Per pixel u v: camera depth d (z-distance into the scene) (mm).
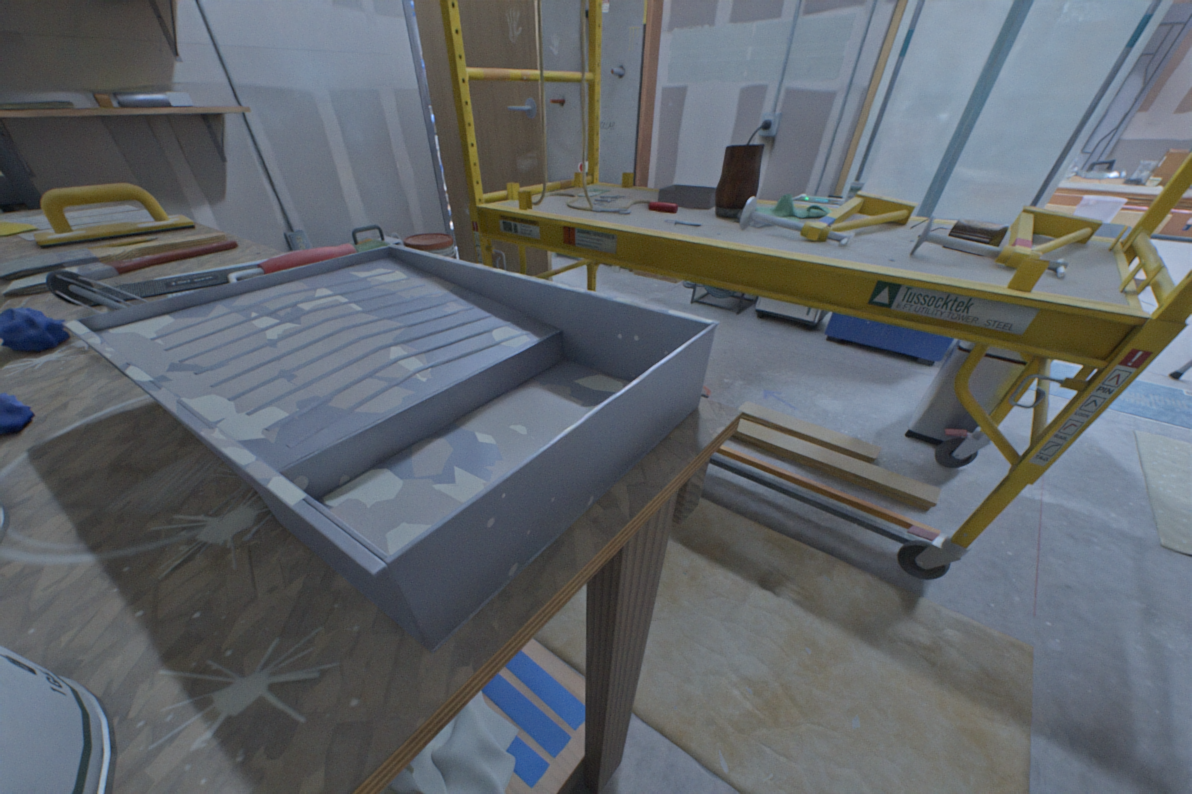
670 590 1269
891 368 2295
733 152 1284
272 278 412
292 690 191
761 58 2473
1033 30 1926
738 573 1313
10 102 1626
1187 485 1601
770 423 1864
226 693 189
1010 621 1193
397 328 375
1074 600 1241
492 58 2319
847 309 1027
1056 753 954
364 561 156
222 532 259
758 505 1534
